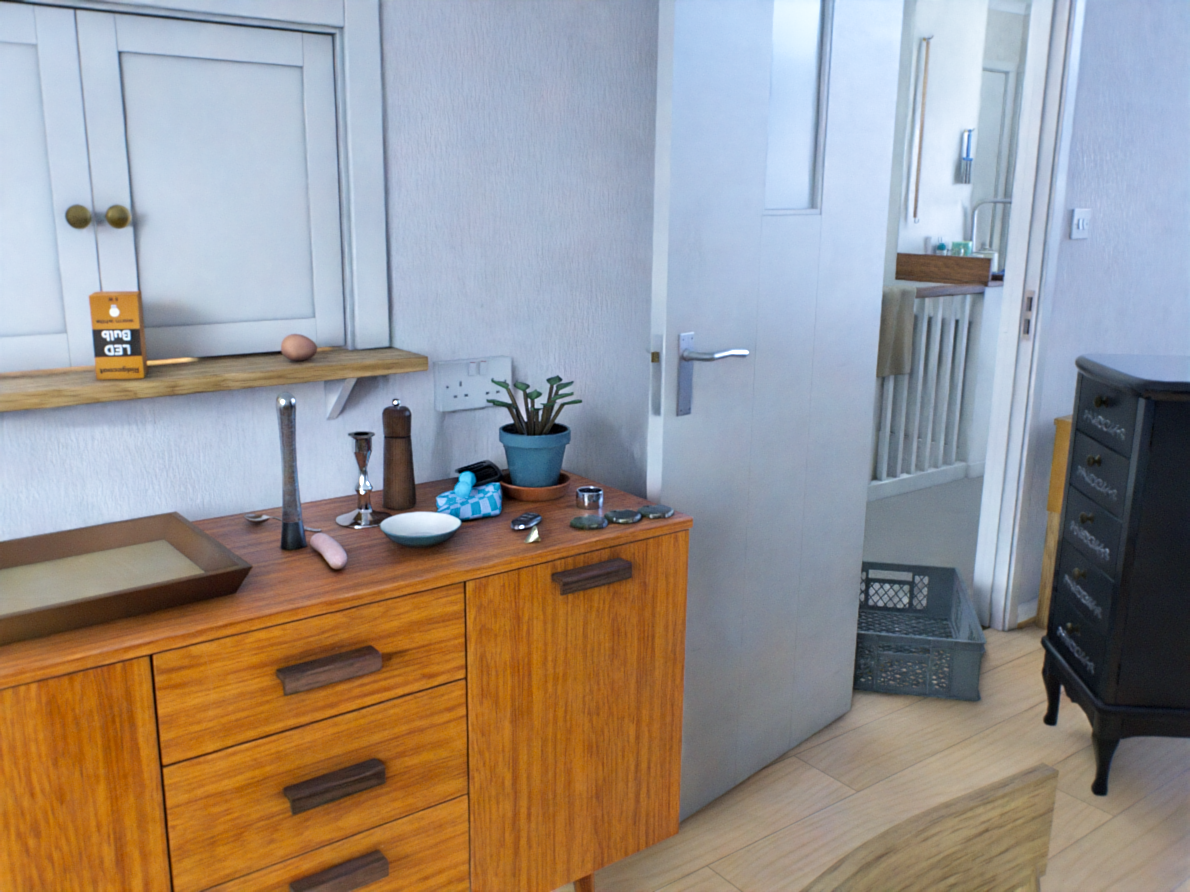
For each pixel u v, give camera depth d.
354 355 1.721
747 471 2.170
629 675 1.695
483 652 1.512
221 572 1.321
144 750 1.243
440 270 1.854
